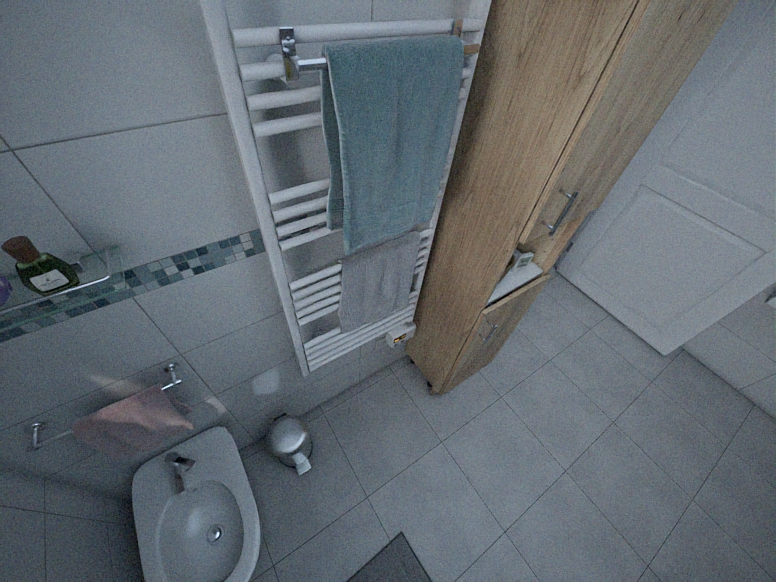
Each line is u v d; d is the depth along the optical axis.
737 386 1.944
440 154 0.668
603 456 1.645
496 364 1.955
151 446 0.962
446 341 1.417
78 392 0.784
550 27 0.611
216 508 1.180
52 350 0.672
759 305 1.722
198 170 0.598
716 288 1.714
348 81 0.465
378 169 0.598
